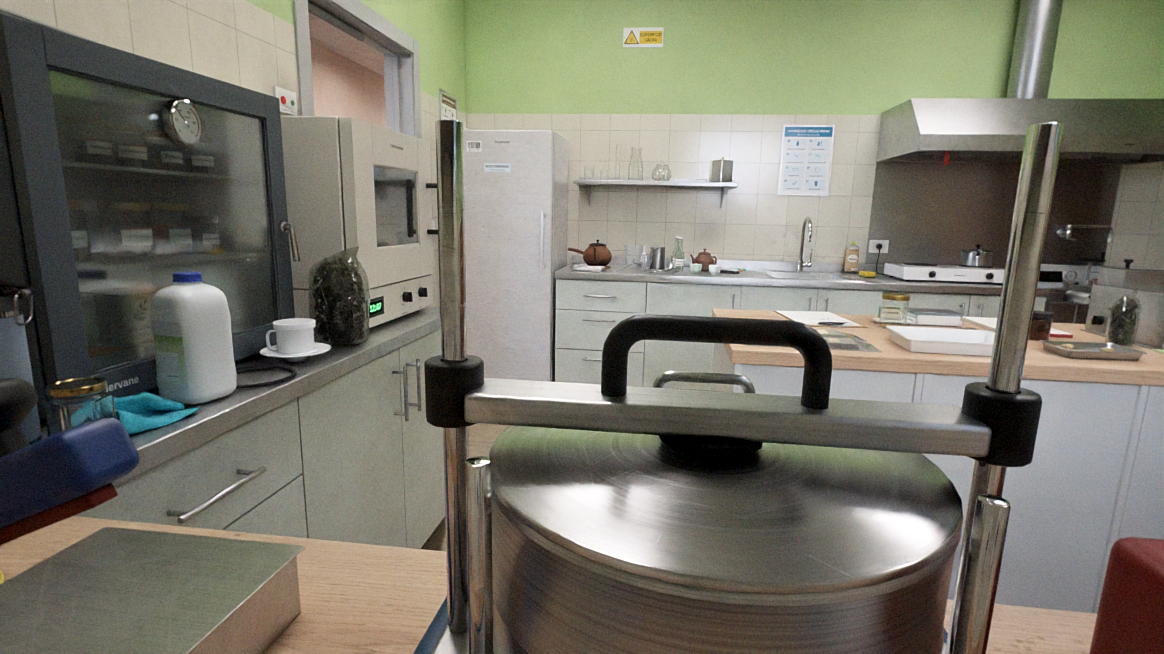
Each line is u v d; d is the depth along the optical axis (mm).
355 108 7272
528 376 3723
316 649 489
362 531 1612
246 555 511
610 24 3868
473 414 269
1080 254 3765
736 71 3824
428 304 2160
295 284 1679
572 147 4043
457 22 3848
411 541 1942
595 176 4059
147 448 896
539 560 209
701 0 3773
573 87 3970
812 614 180
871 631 187
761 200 3952
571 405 262
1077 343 1736
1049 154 229
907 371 1598
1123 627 357
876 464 261
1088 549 1637
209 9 1806
